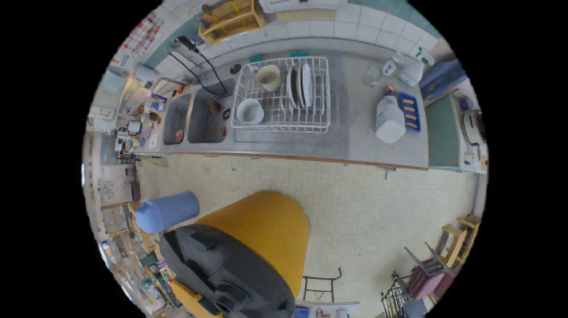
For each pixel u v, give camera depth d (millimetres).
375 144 495
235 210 836
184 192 1784
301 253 827
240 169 1642
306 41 468
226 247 461
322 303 731
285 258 620
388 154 481
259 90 611
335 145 534
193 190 1860
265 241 634
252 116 590
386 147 482
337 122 533
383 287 1181
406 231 1163
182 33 295
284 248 679
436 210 1021
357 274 1311
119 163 1802
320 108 530
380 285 1200
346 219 1369
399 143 465
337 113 531
